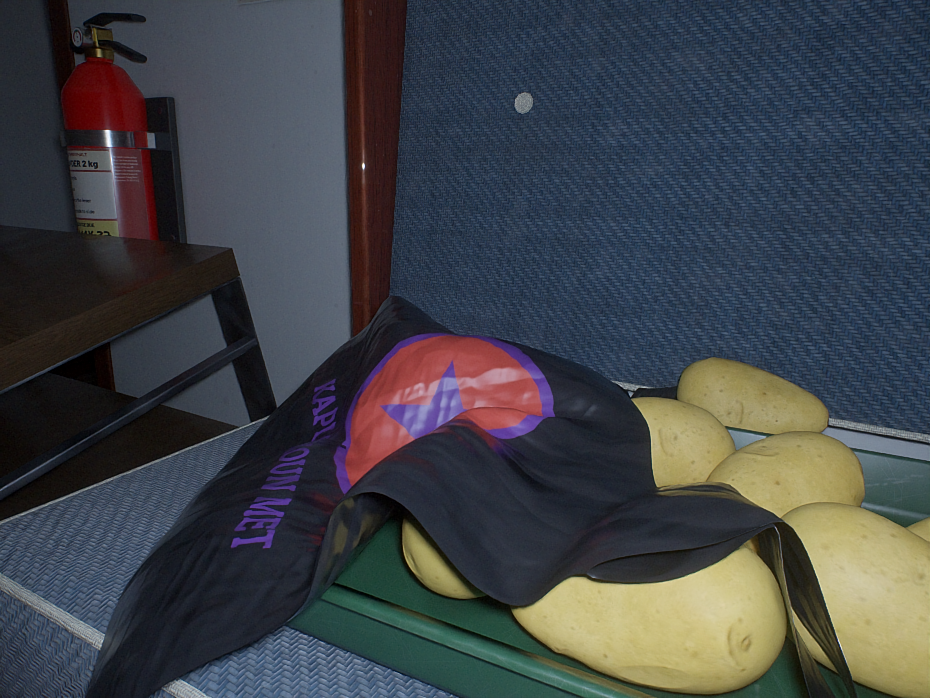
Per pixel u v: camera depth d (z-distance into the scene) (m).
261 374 0.877
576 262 0.613
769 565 0.264
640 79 0.569
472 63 0.647
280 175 0.916
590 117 0.594
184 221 1.034
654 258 0.577
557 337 0.629
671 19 0.552
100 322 0.665
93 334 0.661
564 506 0.305
